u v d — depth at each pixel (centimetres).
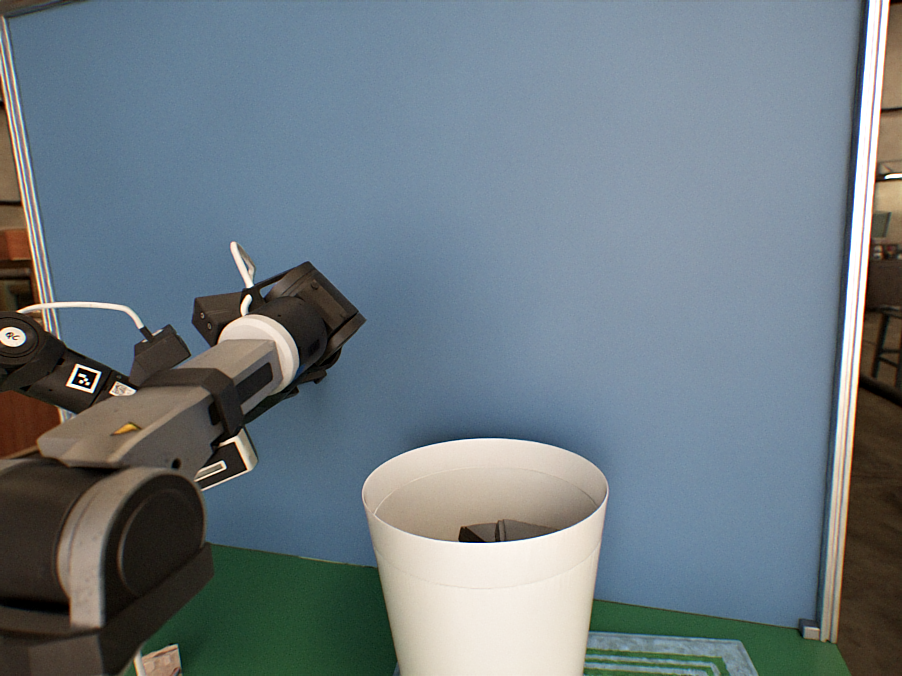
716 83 69.8
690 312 75.5
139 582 23.2
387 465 72.4
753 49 68.0
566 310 80.5
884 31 62.3
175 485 25.3
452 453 78.7
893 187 1453.3
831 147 67.4
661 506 81.4
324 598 90.8
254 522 105.2
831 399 72.3
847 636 189.9
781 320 72.4
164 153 96.4
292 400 97.6
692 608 82.8
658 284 76.1
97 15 95.5
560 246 79.1
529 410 84.9
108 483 23.4
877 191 1462.3
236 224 94.6
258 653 79.0
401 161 83.9
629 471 81.9
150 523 23.8
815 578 76.8
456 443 78.8
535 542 52.3
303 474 99.8
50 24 98.8
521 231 80.4
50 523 22.7
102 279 105.8
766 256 71.6
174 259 99.8
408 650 60.3
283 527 103.4
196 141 94.1
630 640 77.5
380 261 87.9
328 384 94.8
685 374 77.1
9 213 1007.9
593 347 80.3
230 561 103.0
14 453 356.6
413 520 75.7
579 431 83.1
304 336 40.1
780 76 67.6
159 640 82.7
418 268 86.2
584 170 76.3
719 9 68.3
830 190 68.2
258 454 102.0
